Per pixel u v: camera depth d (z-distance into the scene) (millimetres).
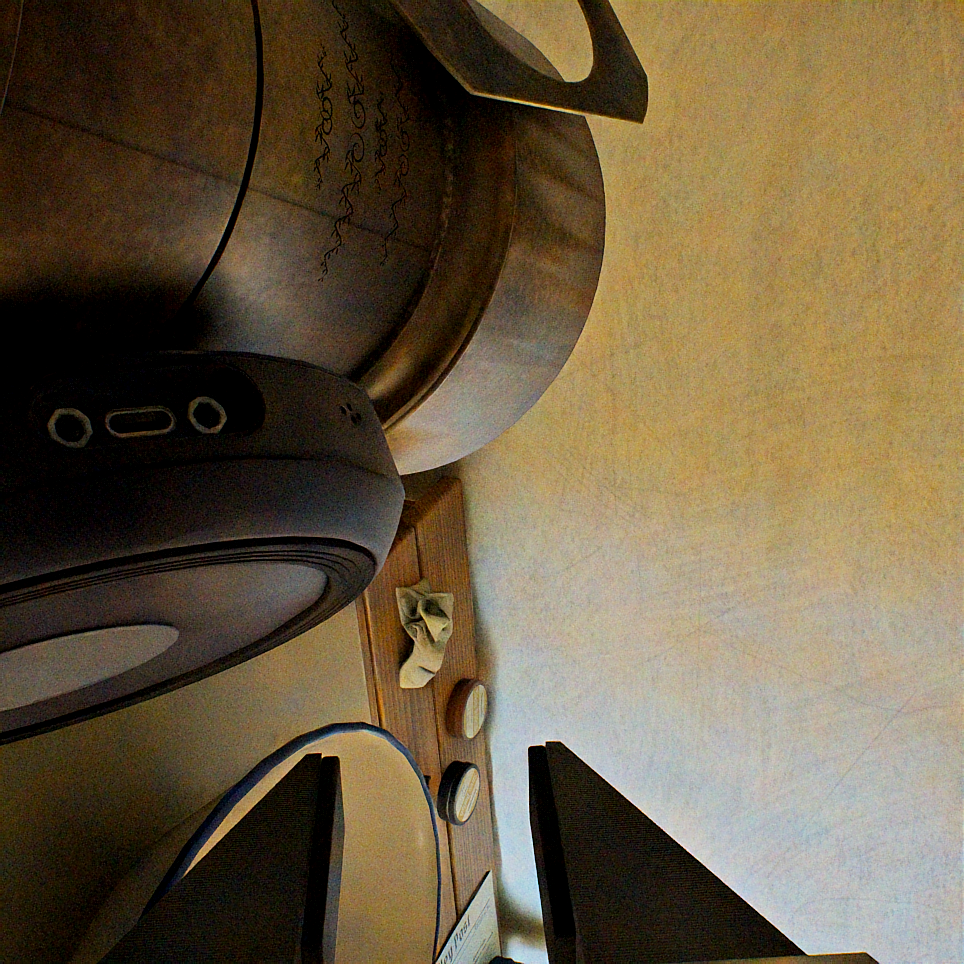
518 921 1770
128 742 331
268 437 170
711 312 1258
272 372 176
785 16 1109
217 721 366
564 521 1441
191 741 356
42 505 151
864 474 1265
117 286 166
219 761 370
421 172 220
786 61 1125
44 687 213
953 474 1227
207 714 361
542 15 1198
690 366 1293
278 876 128
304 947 121
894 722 1376
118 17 149
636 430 1351
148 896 282
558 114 263
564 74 1214
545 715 1582
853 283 1187
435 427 260
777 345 1244
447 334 236
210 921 122
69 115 145
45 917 312
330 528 183
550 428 1395
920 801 1407
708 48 1148
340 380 192
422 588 1361
